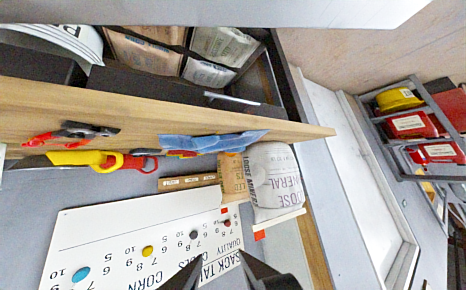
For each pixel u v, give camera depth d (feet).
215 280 2.040
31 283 1.299
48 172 1.590
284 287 0.214
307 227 1.866
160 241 1.834
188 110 0.614
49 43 1.700
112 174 1.870
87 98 0.441
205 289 1.943
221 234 2.253
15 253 1.311
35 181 1.520
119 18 0.391
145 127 0.640
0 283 1.225
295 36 2.558
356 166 3.565
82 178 1.712
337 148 3.358
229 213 2.444
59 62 0.588
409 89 4.759
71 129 0.477
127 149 1.329
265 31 1.878
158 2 0.360
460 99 4.084
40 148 0.971
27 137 0.665
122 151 1.453
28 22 0.385
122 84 0.687
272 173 1.223
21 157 1.369
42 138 0.602
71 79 0.604
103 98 0.463
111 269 1.537
